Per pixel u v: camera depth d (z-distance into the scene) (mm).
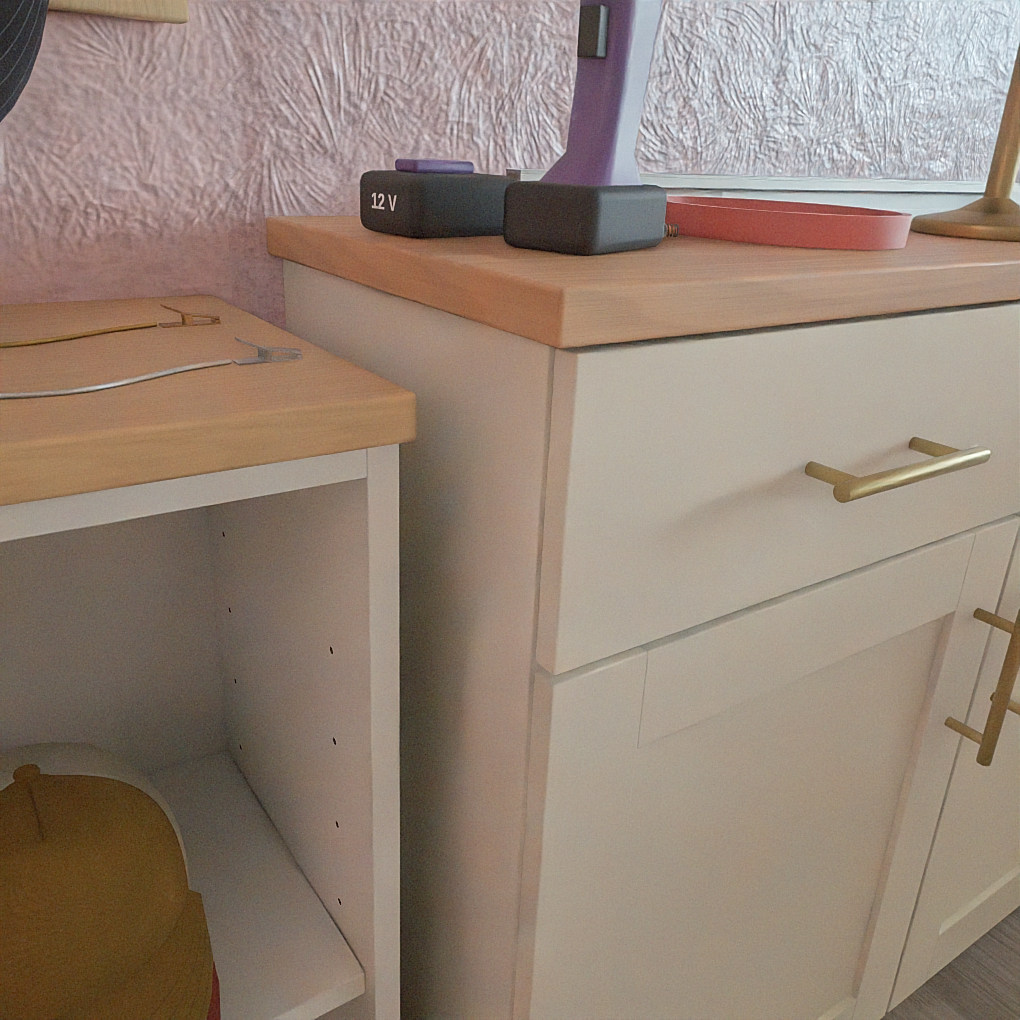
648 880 622
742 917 722
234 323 566
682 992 705
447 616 567
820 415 544
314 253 606
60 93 571
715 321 459
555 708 493
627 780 555
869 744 751
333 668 529
